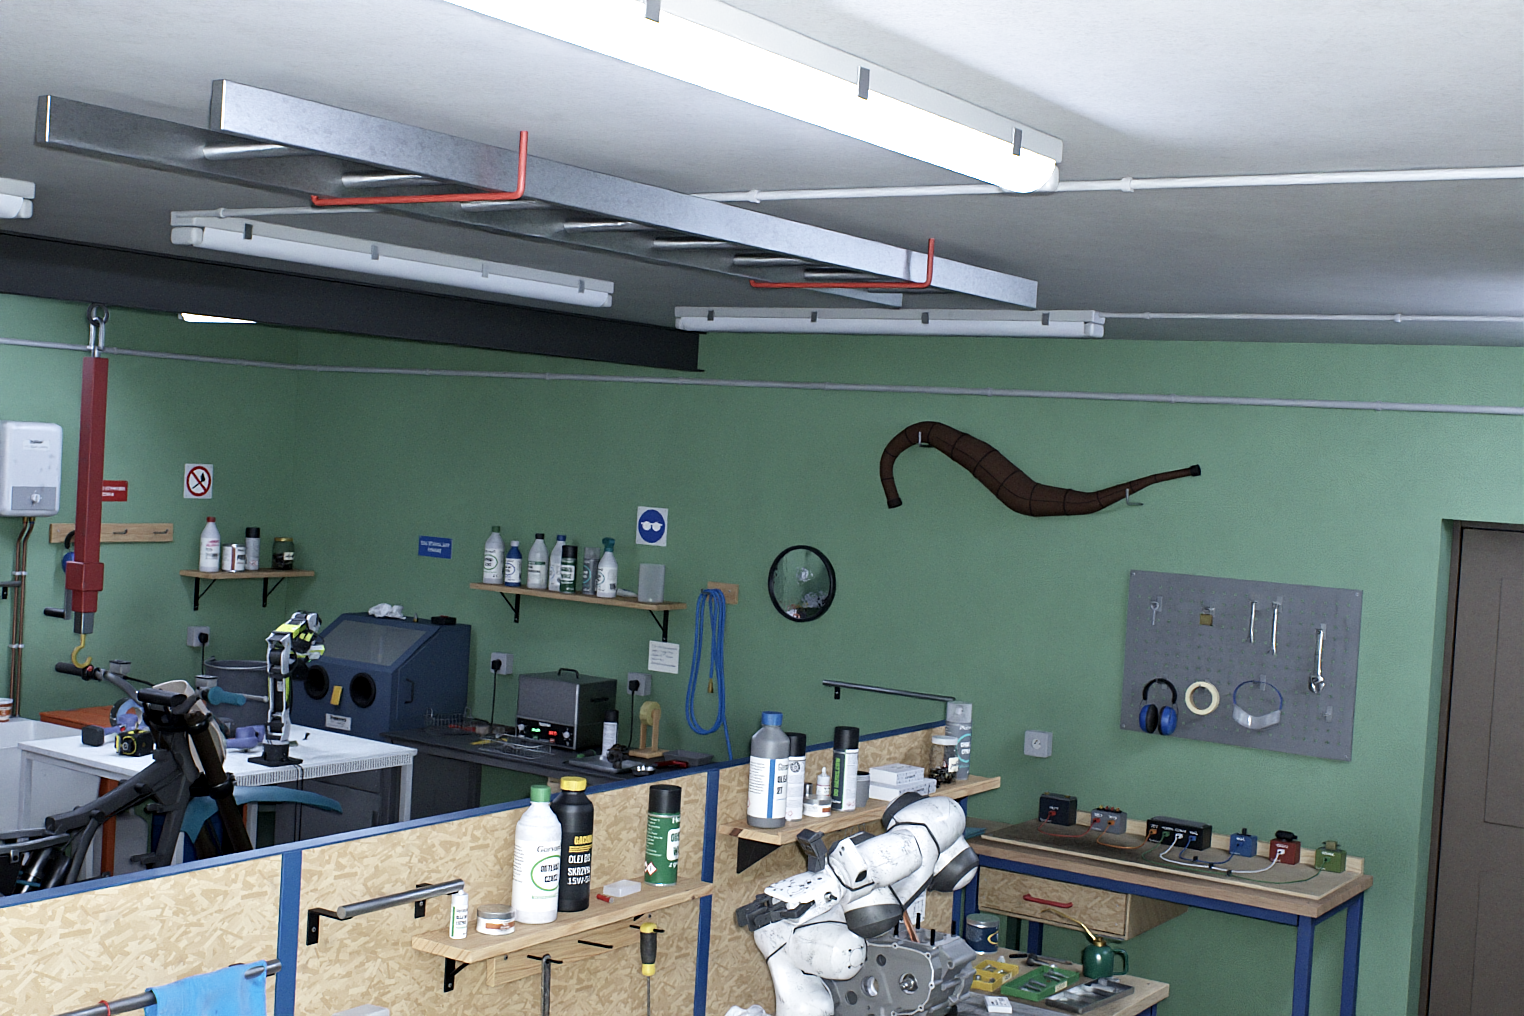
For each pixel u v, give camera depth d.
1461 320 4.840
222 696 5.214
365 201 2.975
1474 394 5.880
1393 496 6.018
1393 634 6.016
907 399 7.011
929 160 2.368
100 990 2.731
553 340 6.795
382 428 8.529
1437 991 6.101
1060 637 6.662
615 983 3.772
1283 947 6.212
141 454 8.138
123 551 8.094
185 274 5.413
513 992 3.509
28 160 3.463
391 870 3.216
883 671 7.064
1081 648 6.617
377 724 7.828
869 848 3.261
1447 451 5.925
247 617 8.694
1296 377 6.194
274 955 3.007
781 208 3.518
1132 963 6.507
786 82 2.017
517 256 4.777
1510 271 3.840
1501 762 5.989
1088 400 6.605
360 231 4.387
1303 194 2.968
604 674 7.809
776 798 4.011
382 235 4.449
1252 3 1.789
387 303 6.091
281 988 3.019
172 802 5.500
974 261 4.254
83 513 5.173
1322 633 6.084
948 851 3.660
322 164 2.985
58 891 2.673
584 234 3.540
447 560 8.304
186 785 5.528
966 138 2.356
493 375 8.121
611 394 7.793
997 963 4.737
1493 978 6.000
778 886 3.208
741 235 3.343
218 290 5.516
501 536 8.128
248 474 8.641
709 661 7.511
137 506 8.139
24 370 7.631
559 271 5.140
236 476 8.583
